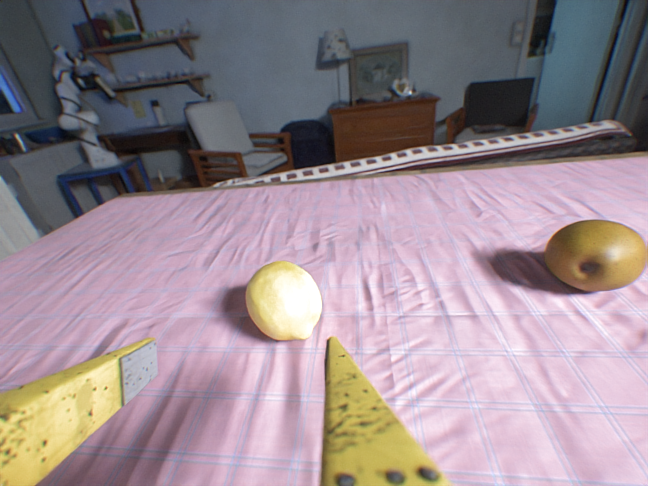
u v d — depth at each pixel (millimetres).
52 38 3020
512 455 169
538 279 290
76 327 311
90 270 412
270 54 2869
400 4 2574
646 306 247
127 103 3251
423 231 394
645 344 218
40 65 2970
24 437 86
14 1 2771
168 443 198
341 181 601
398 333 254
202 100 3147
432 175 568
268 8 2694
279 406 211
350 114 2656
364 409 80
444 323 257
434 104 2542
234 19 2764
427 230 395
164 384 238
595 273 238
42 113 2967
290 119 3139
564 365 212
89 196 2931
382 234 400
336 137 2766
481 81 2781
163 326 297
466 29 2606
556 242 262
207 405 218
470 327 250
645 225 345
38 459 90
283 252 391
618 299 257
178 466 185
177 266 393
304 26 2729
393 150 2765
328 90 2964
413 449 64
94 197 2985
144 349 138
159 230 501
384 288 306
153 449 196
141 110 3270
